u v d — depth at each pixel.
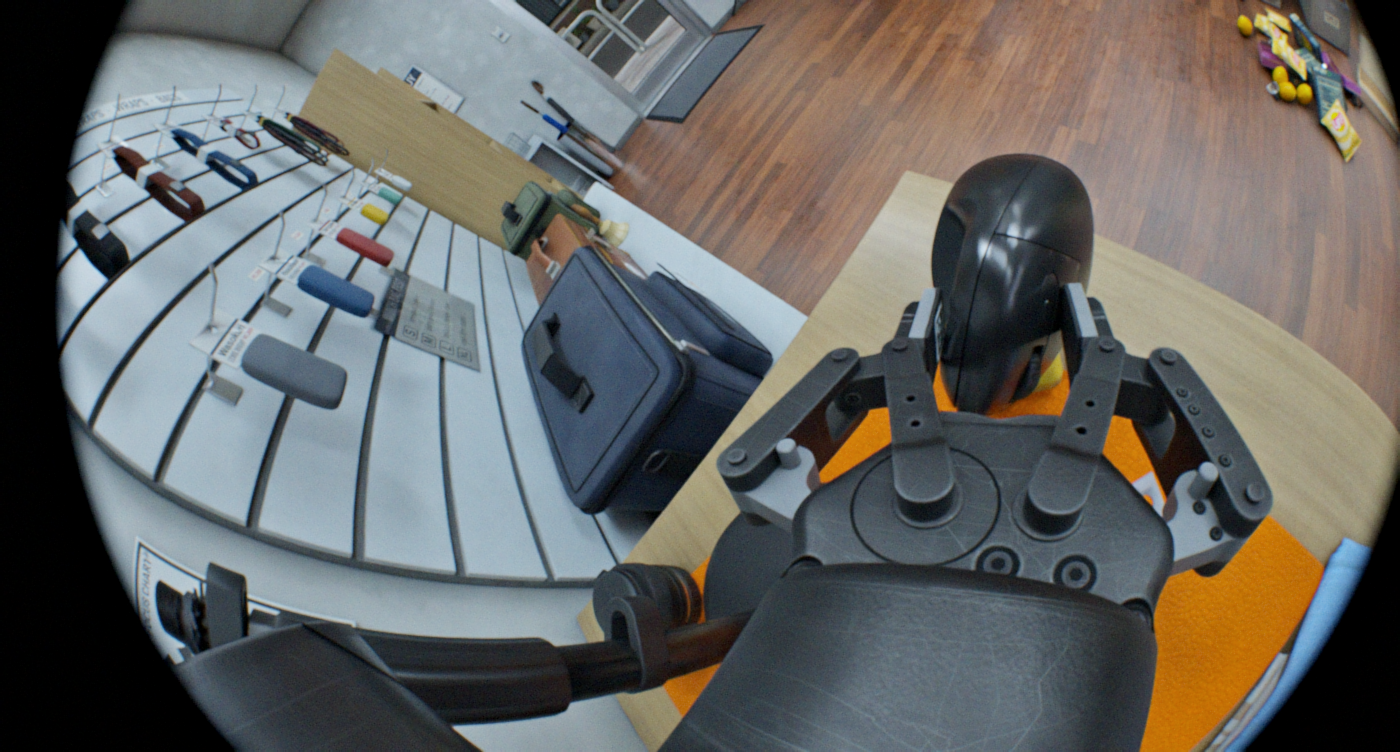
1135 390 0.078
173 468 0.088
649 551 0.312
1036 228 0.122
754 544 0.224
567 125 2.590
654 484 0.424
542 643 0.087
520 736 0.170
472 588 0.284
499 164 1.234
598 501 0.386
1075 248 0.128
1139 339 0.163
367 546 0.219
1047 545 0.053
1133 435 0.145
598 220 1.042
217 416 0.163
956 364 0.133
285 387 0.215
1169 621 0.086
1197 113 0.656
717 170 1.983
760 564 0.213
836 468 0.248
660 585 0.239
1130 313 0.171
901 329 0.141
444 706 0.050
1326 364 0.065
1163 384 0.067
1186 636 0.074
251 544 0.132
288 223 0.455
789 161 1.677
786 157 1.700
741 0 2.891
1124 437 0.149
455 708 0.052
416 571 0.244
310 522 0.188
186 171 0.247
